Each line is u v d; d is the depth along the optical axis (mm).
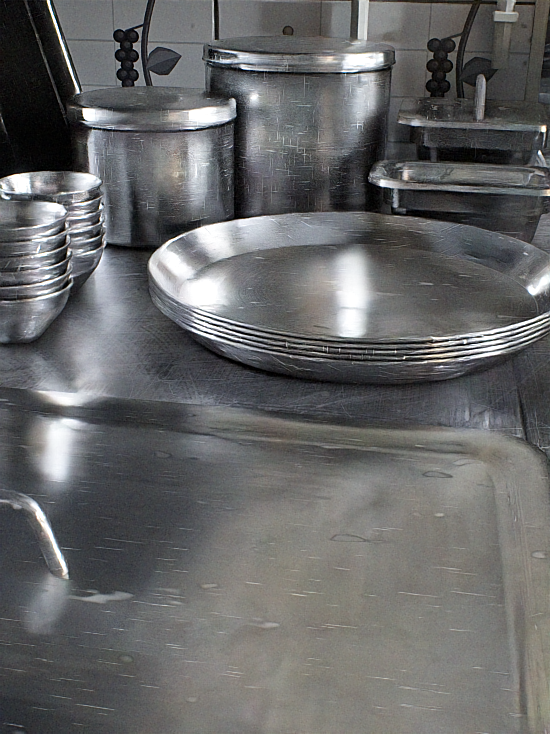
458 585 393
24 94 1105
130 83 1177
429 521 438
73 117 817
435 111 981
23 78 1099
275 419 524
